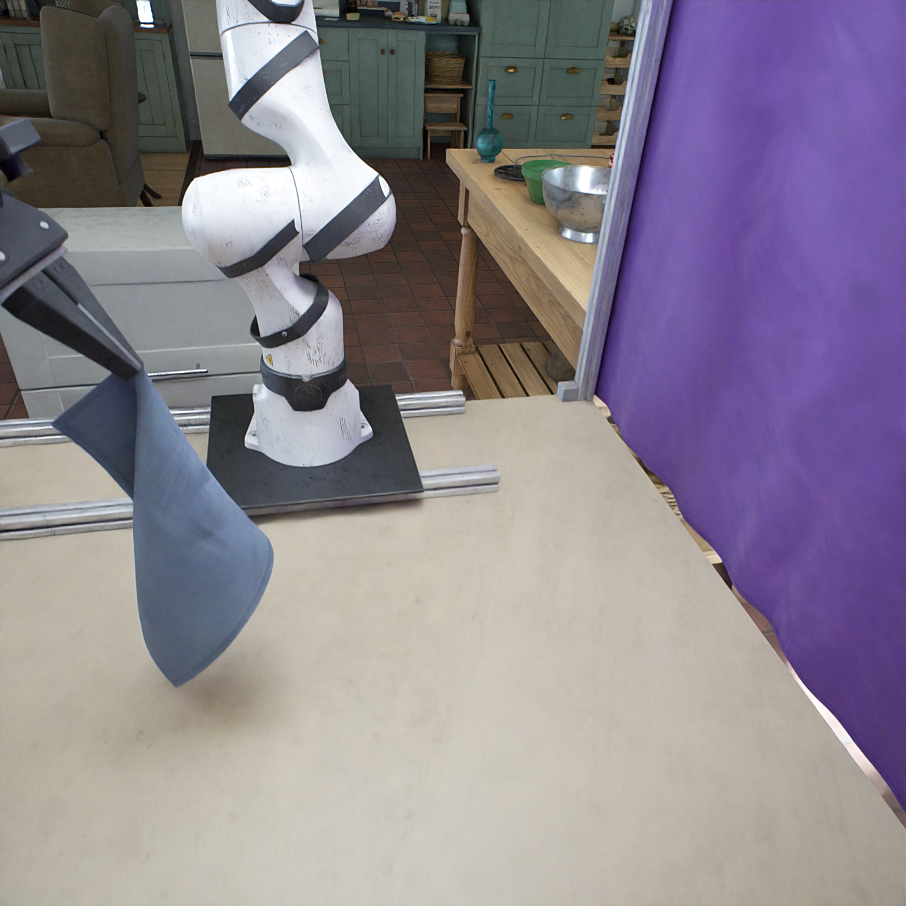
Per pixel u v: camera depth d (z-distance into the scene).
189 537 0.616
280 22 0.806
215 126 5.240
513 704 0.776
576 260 1.584
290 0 0.807
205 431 1.154
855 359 0.716
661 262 1.044
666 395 1.070
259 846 0.645
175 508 0.603
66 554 0.922
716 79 0.888
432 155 5.909
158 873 0.624
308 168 0.854
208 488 0.622
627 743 0.746
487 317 3.452
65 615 0.843
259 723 0.742
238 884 0.619
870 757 0.744
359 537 0.975
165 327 2.004
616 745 0.743
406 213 4.663
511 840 0.660
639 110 1.033
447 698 0.777
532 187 1.872
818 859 0.664
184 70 5.586
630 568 0.955
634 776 0.717
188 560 0.624
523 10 5.285
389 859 0.641
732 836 0.675
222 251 0.851
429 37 5.792
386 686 0.785
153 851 0.638
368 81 5.358
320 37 5.130
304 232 0.862
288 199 0.846
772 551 0.863
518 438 1.190
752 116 0.838
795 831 0.683
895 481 0.672
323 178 0.855
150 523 0.607
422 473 1.048
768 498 0.855
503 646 0.838
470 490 1.059
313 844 0.648
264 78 0.810
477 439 1.182
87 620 0.838
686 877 0.643
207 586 0.640
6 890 0.609
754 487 0.889
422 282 3.757
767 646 0.861
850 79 0.696
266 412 1.021
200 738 0.725
